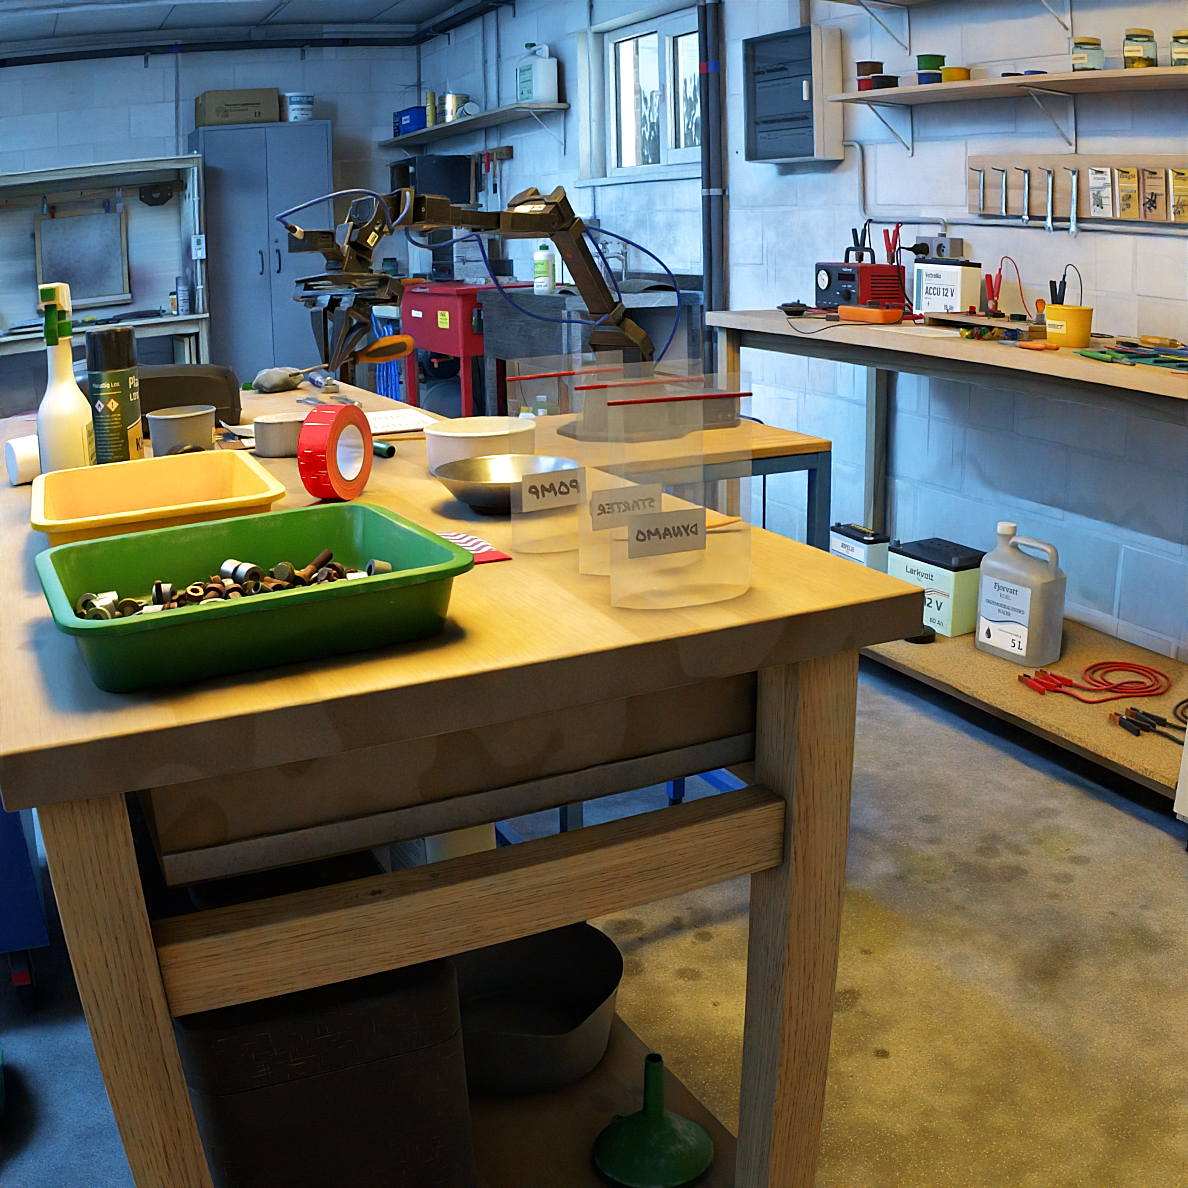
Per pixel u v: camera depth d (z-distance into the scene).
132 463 1.295
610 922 2.087
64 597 0.808
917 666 2.810
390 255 6.976
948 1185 1.411
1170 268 2.603
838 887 1.051
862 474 3.809
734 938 2.025
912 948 1.964
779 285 4.036
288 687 0.795
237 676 0.816
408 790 0.923
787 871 1.024
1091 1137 1.464
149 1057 0.800
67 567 0.948
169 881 0.848
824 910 1.051
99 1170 1.434
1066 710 2.504
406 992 0.979
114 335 1.406
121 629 0.750
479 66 5.976
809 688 0.978
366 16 6.309
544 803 0.974
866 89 3.231
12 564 1.125
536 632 0.895
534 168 5.575
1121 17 2.548
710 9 4.000
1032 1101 1.555
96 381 1.419
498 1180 1.231
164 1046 0.803
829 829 1.028
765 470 1.862
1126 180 2.621
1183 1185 1.343
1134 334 2.746
